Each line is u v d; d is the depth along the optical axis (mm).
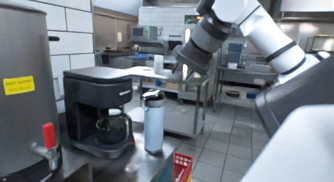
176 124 2612
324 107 107
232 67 3403
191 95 3903
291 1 4180
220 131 2963
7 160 386
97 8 5735
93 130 810
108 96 647
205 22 460
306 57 444
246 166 2149
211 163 2168
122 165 682
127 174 638
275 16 5126
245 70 3317
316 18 5279
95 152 718
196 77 2422
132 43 7693
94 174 630
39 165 439
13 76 364
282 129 109
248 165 2169
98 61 5047
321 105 178
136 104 3957
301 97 191
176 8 4397
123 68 6112
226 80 6190
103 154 703
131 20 7343
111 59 5510
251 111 3927
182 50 530
